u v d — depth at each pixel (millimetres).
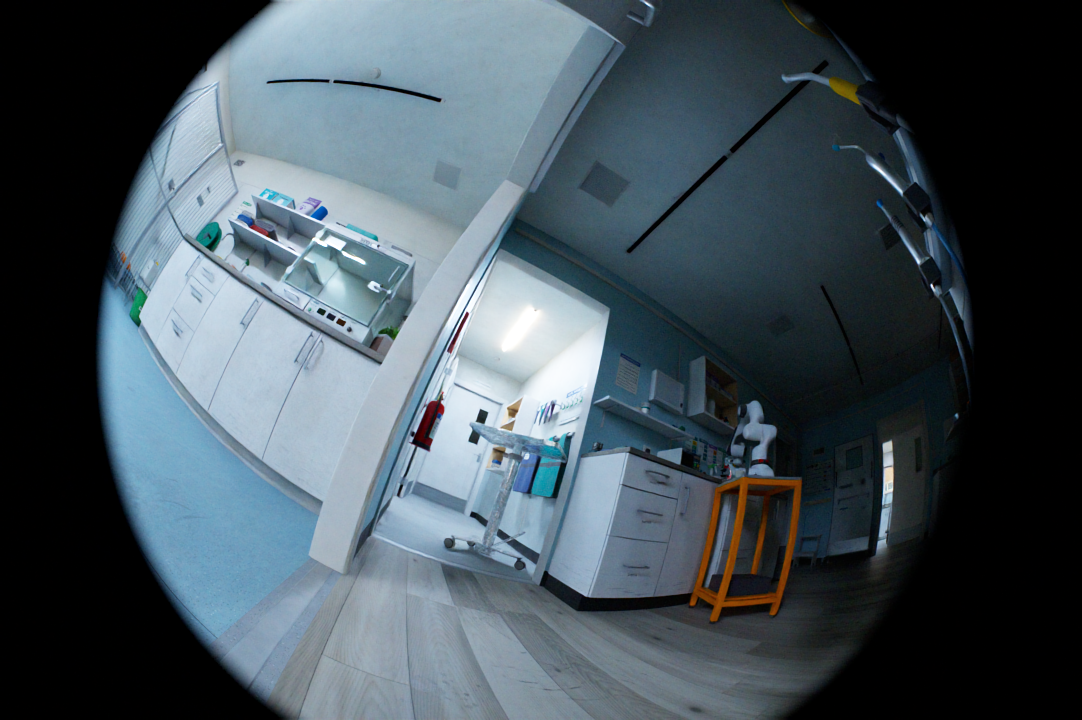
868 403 2295
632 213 1980
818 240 1374
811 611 554
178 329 769
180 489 268
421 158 1966
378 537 1222
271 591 293
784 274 1803
